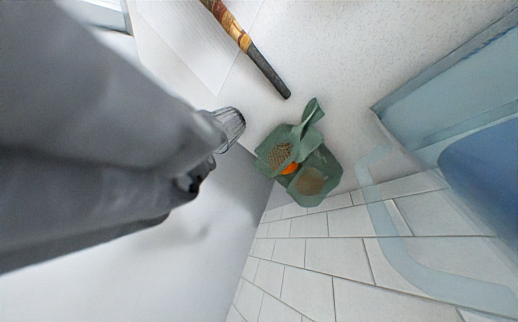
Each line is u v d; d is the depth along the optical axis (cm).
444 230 16.2
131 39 66.0
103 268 29.5
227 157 68.7
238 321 33.9
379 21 12.6
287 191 29.9
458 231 15.3
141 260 33.6
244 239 53.4
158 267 34.9
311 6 13.3
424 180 21.0
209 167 6.0
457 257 14.3
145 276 32.8
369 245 21.5
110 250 31.3
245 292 38.8
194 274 38.7
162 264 35.6
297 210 43.6
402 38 12.9
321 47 15.2
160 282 33.8
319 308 21.5
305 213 39.4
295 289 26.9
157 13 18.0
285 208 50.8
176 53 21.1
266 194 73.9
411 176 22.8
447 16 11.3
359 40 13.9
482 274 12.7
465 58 10.4
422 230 17.7
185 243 40.8
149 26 19.6
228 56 18.9
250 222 58.9
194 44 19.3
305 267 28.2
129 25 57.8
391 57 14.0
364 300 18.0
